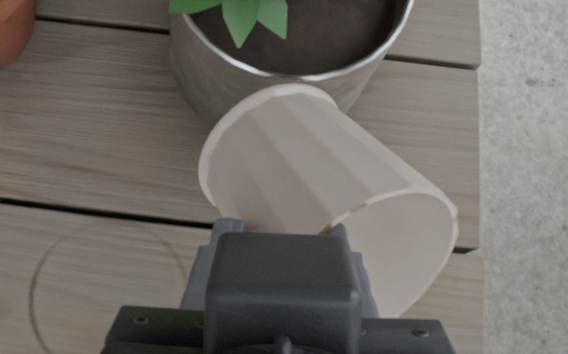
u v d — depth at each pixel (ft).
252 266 0.501
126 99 1.535
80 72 1.553
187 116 1.527
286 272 0.491
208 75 1.280
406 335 0.545
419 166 1.509
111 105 1.529
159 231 1.438
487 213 4.353
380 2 1.308
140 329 0.553
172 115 1.527
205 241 1.435
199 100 1.430
